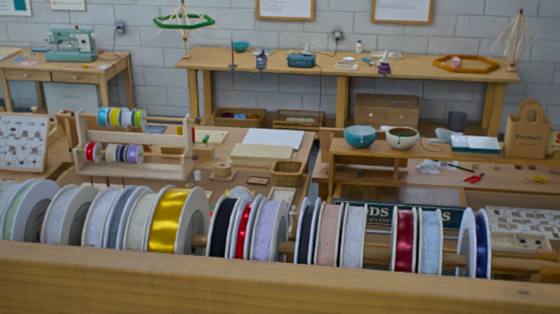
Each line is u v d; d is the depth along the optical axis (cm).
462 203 320.2
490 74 528.5
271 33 592.4
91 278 69.8
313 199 505.4
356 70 536.3
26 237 79.0
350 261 71.7
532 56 568.3
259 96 621.1
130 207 77.3
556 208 321.6
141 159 343.9
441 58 558.7
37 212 81.1
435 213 75.7
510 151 311.2
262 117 585.6
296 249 71.8
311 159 572.8
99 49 623.2
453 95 593.7
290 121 576.7
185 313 70.1
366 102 570.1
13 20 622.7
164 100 637.1
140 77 629.9
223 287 67.8
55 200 78.3
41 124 357.5
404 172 358.5
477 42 569.7
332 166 325.7
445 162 364.3
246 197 78.3
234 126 587.7
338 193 329.8
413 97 582.1
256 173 348.5
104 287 70.1
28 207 79.0
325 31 584.6
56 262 69.8
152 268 68.6
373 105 563.1
